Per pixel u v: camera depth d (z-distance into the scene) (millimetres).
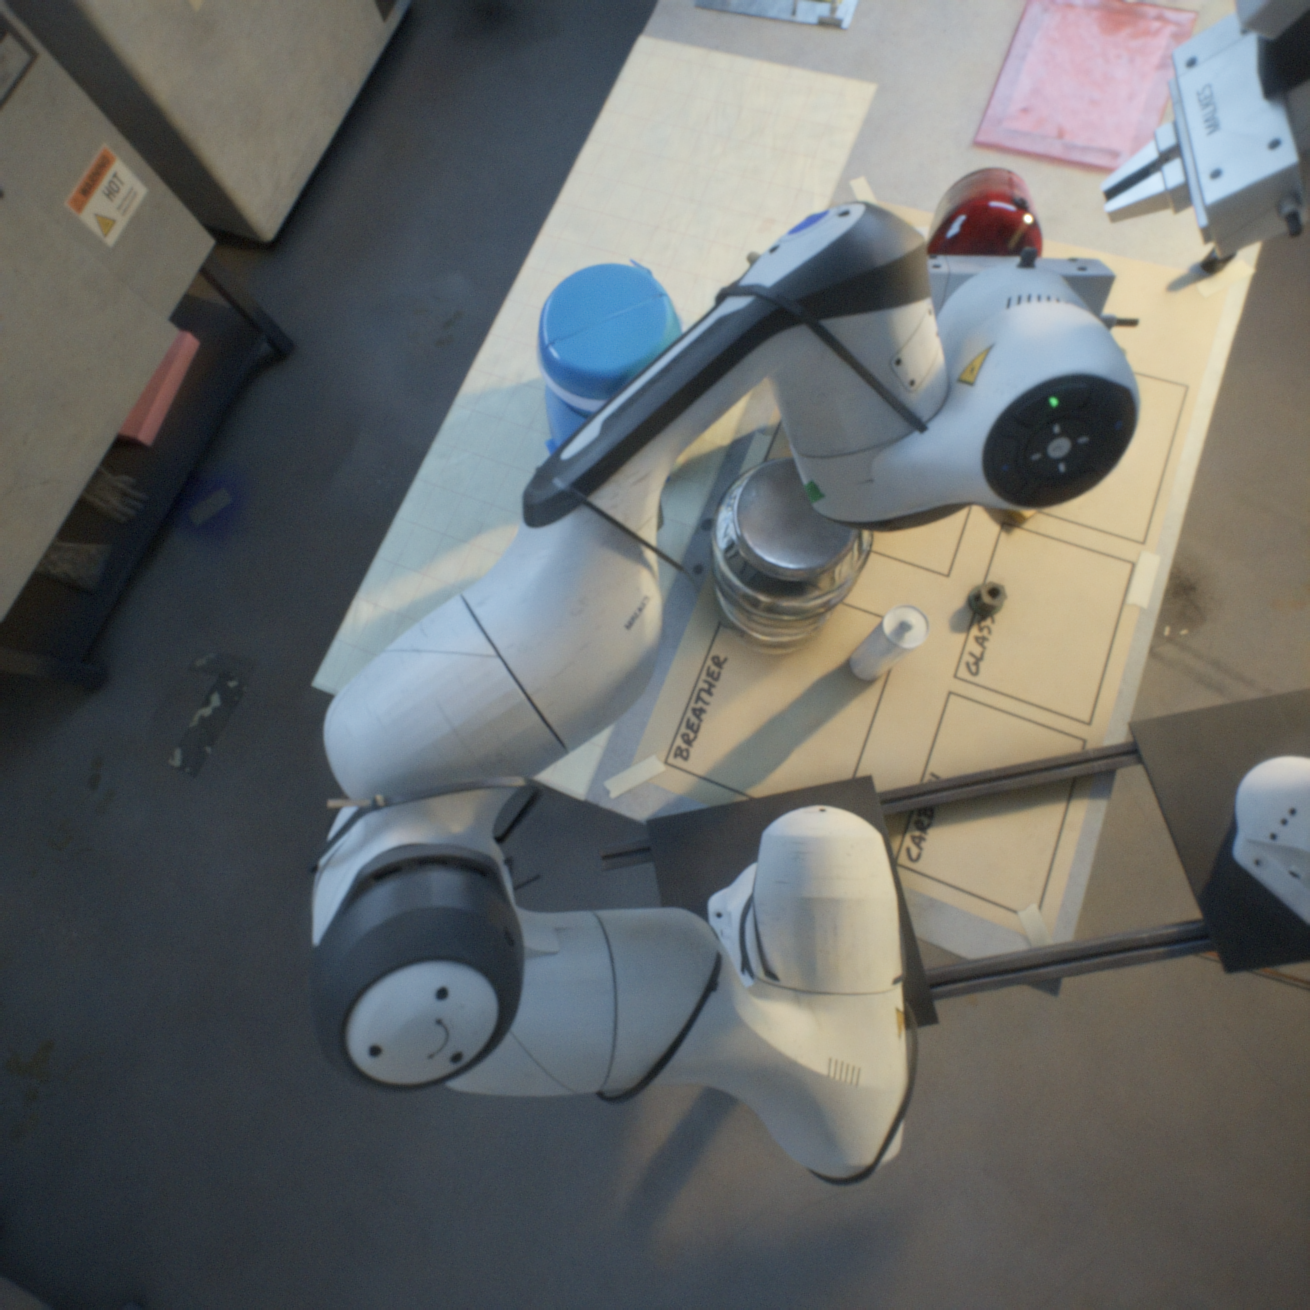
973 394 368
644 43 1289
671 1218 1612
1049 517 1003
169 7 1843
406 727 352
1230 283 1063
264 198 2269
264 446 2217
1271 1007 1603
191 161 2078
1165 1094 1581
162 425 2123
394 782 355
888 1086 495
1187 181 490
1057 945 863
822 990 505
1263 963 817
